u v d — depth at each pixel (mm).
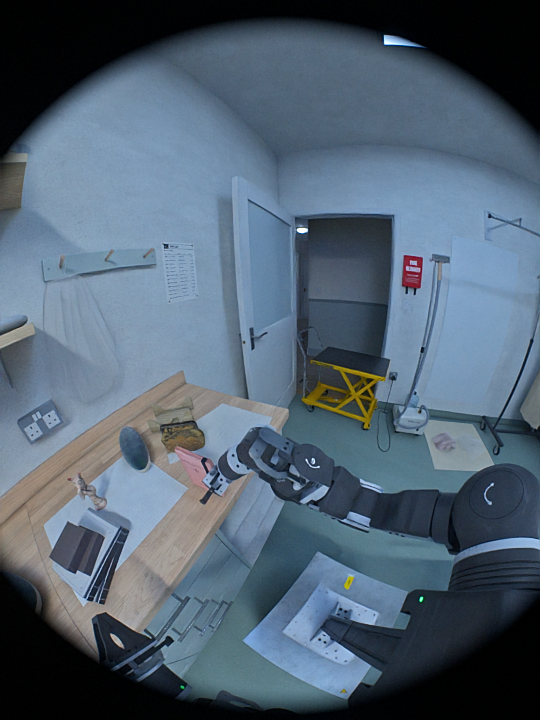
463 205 923
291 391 2244
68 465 386
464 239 1059
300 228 4028
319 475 247
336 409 1894
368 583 397
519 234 730
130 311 624
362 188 1250
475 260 1085
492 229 836
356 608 316
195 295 942
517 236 752
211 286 1041
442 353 1558
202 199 793
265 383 1581
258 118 768
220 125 645
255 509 826
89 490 291
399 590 339
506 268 944
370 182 1194
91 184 302
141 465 420
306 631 264
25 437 262
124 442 463
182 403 784
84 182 276
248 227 988
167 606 199
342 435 1752
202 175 726
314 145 1135
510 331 1129
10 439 210
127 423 639
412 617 62
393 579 590
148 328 720
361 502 257
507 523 63
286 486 267
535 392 950
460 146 574
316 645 213
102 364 512
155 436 592
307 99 568
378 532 888
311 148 1187
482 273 1096
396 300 1569
